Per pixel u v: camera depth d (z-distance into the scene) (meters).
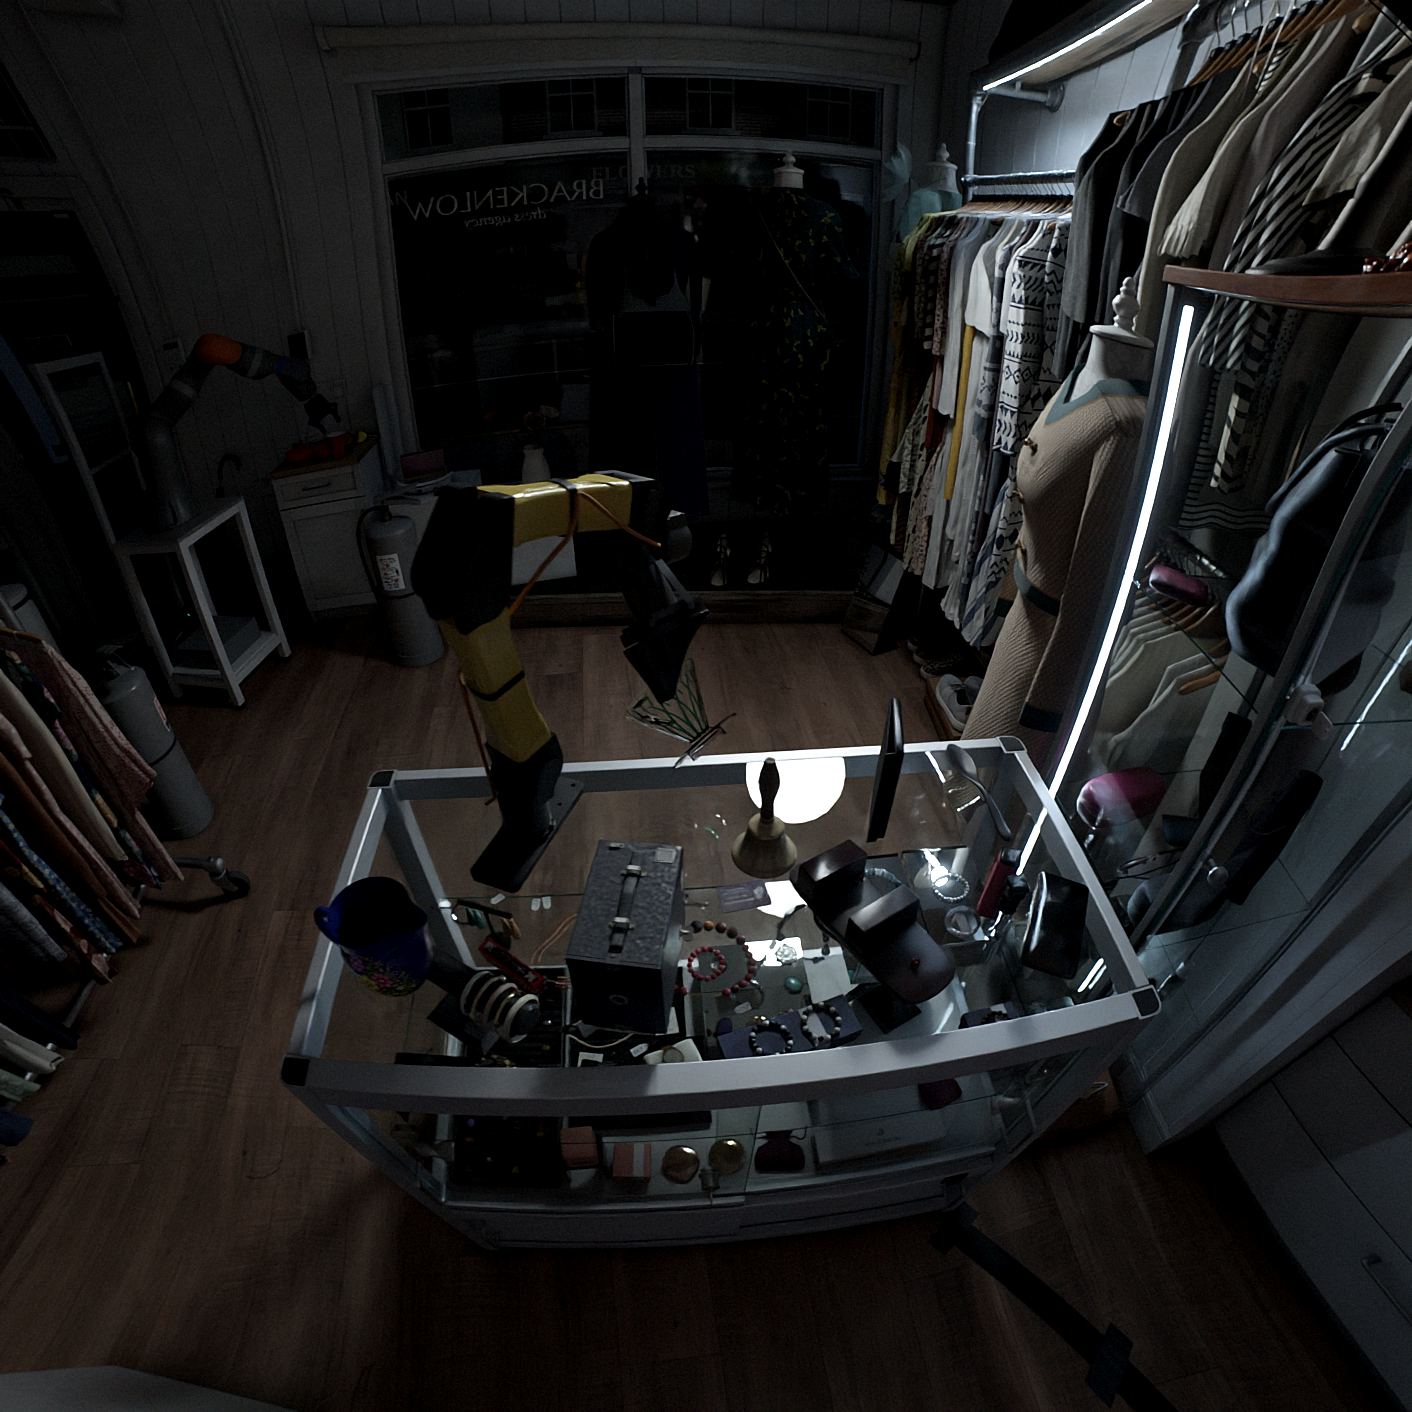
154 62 1.913
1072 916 0.786
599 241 2.239
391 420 3.002
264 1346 0.988
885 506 2.984
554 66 2.078
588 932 0.649
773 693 2.678
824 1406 0.945
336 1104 0.656
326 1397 0.939
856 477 3.523
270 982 1.663
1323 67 0.697
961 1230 1.190
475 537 0.631
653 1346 1.037
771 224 2.231
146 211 2.158
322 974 0.738
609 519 0.780
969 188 1.856
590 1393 0.966
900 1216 1.193
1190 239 0.839
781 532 3.518
